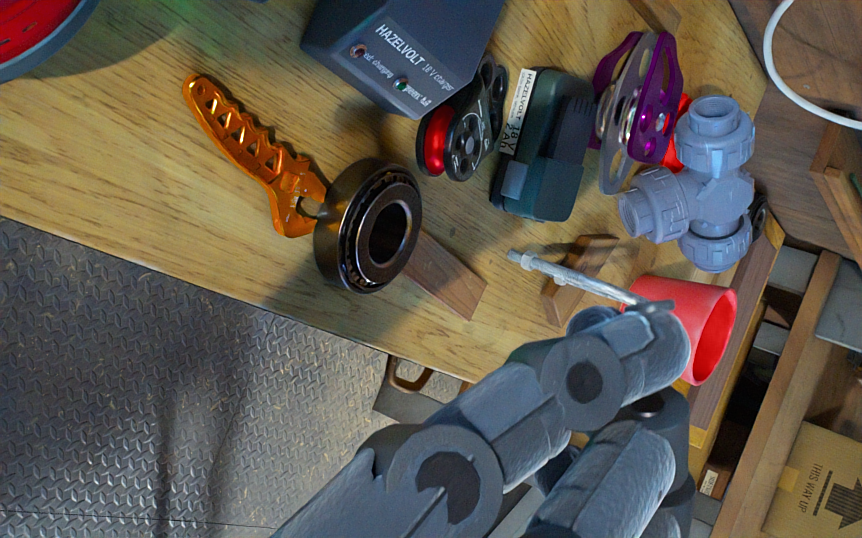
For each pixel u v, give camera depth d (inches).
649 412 8.88
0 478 67.85
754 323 102.68
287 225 26.20
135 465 77.34
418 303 32.79
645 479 8.36
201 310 77.97
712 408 79.54
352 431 99.07
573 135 33.96
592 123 34.78
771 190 73.14
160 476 79.84
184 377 78.68
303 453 93.81
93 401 72.21
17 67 16.14
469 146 29.84
